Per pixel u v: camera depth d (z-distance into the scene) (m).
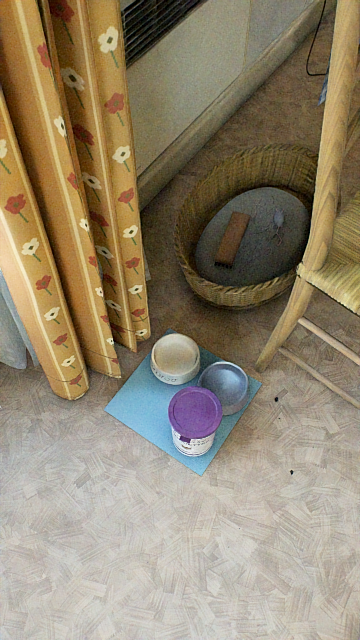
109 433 1.215
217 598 1.049
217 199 1.531
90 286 0.944
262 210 1.481
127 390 1.264
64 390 1.182
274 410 1.244
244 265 1.385
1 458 1.185
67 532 1.109
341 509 1.133
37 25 0.540
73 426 1.223
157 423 1.224
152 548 1.094
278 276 1.393
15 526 1.114
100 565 1.077
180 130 1.320
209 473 1.170
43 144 0.689
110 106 0.732
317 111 1.767
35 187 0.775
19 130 0.688
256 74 1.756
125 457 1.187
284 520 1.122
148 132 1.197
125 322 1.180
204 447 1.142
